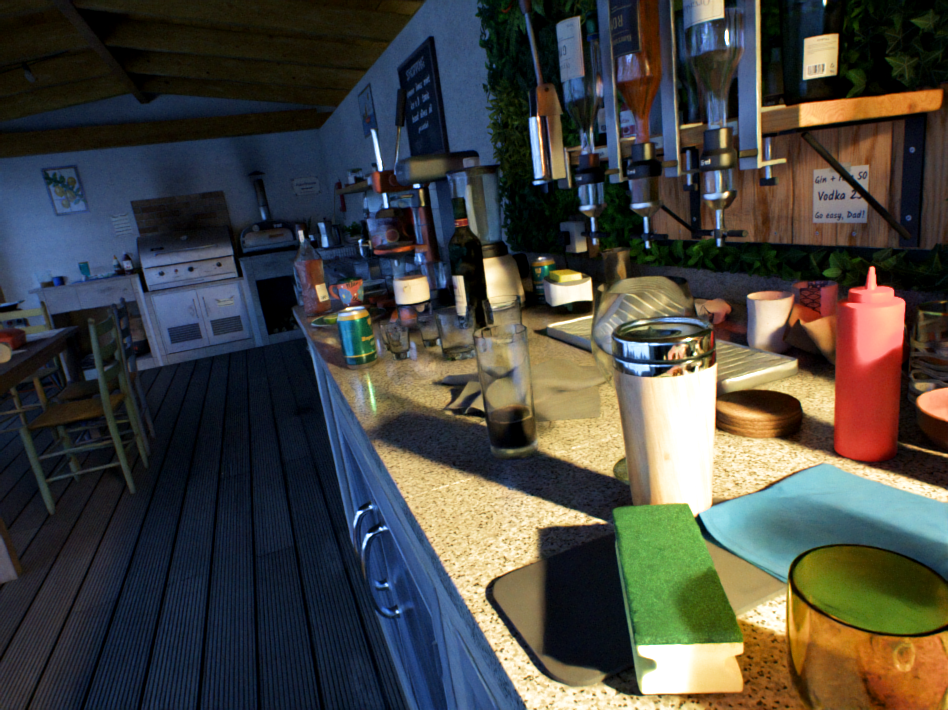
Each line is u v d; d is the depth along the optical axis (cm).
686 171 100.9
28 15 374.2
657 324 54.1
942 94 85.9
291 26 371.7
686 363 47.4
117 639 198.5
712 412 50.2
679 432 49.1
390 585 130.1
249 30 434.8
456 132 273.4
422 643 100.6
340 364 126.9
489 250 151.8
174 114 613.4
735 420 70.1
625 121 125.2
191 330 596.7
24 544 270.9
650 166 96.8
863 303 58.0
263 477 307.1
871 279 58.2
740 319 119.9
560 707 37.5
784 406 70.6
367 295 218.0
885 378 58.3
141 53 480.7
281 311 677.2
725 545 49.6
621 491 61.7
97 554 253.8
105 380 294.5
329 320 166.3
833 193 105.6
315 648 182.0
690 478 50.6
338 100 614.2
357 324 118.5
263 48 439.5
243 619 200.0
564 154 131.7
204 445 363.3
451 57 259.7
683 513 48.0
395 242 188.2
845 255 105.3
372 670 170.4
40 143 561.4
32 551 263.6
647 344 47.6
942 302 72.4
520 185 222.2
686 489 50.8
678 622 36.7
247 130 620.2
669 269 151.1
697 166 134.4
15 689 181.8
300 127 637.4
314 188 674.1
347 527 248.5
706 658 35.7
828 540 48.6
